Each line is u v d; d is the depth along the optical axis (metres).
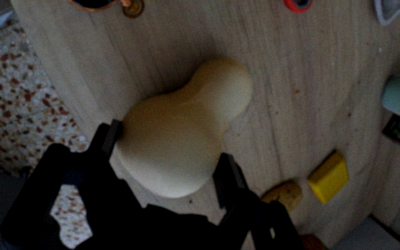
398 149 0.411
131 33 0.180
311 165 0.292
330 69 0.254
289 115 0.248
